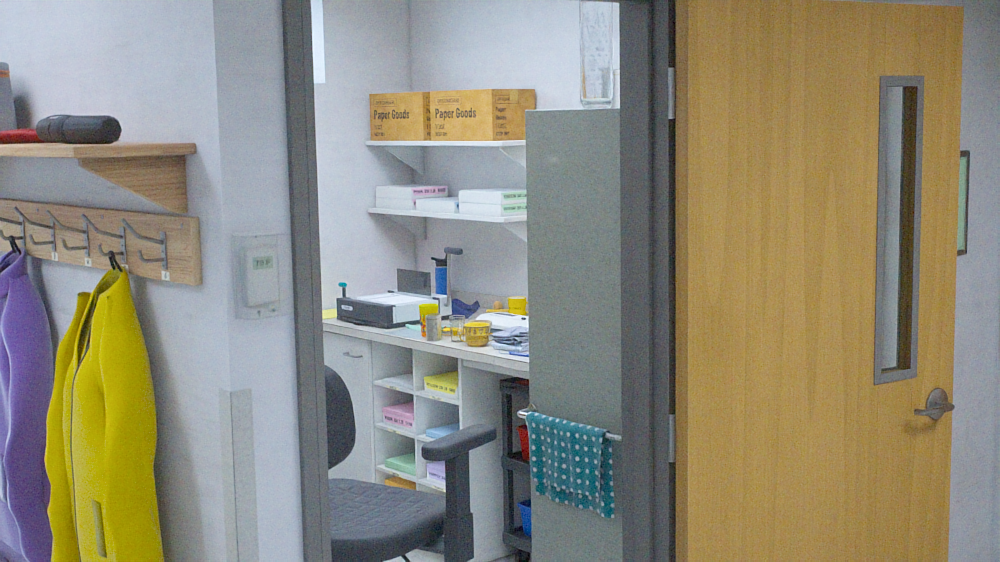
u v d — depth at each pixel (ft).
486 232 19.196
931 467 11.181
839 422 10.477
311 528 7.582
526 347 15.686
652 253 9.663
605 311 10.358
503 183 18.797
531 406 11.123
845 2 10.034
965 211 12.525
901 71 10.466
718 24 9.342
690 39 9.212
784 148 9.830
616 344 10.302
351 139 19.544
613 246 10.219
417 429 17.023
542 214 10.805
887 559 10.980
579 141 10.389
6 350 8.818
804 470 10.307
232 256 7.127
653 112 9.515
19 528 8.717
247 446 7.286
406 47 20.097
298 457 7.536
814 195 10.058
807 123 9.938
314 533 7.599
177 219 7.328
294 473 7.527
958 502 12.966
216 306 7.219
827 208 10.153
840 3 10.005
